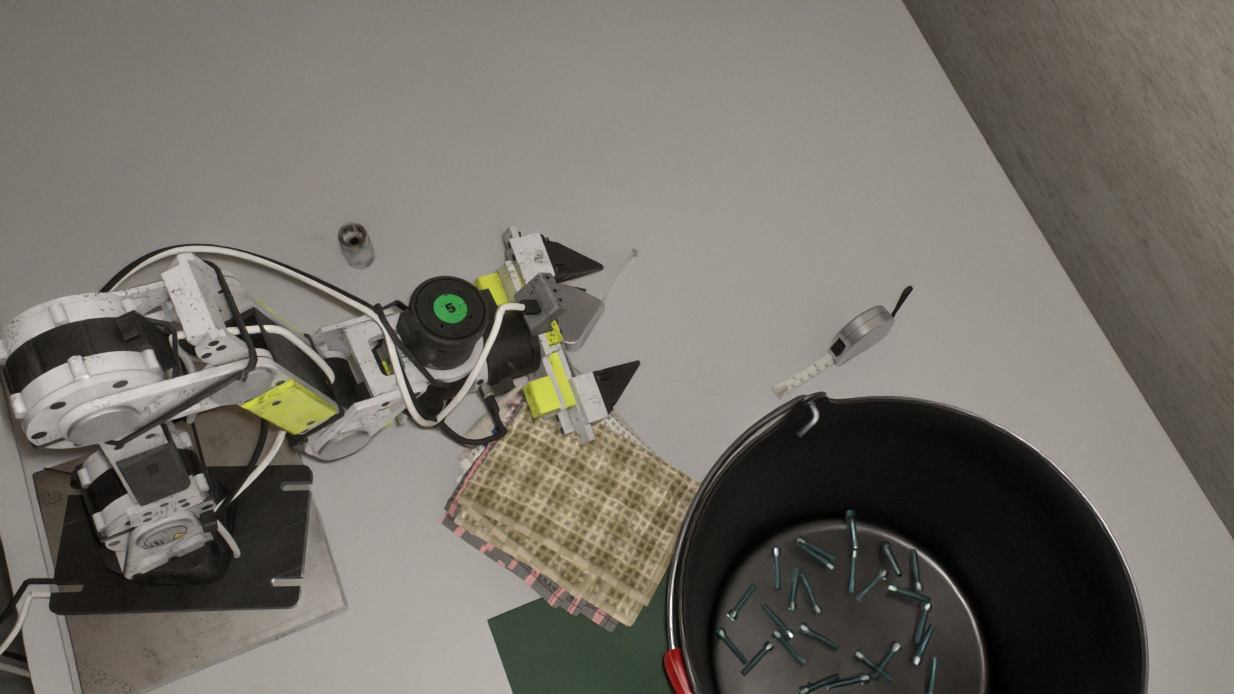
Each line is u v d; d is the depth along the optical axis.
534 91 1.322
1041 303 1.236
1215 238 1.224
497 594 1.115
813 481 1.066
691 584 0.936
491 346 0.968
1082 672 0.949
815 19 1.364
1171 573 1.135
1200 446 1.374
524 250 1.074
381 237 1.252
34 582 1.085
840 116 1.317
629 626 1.104
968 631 1.104
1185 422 1.384
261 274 1.233
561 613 1.107
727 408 1.187
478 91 1.321
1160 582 1.132
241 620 1.086
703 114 1.315
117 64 1.324
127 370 0.748
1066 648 0.976
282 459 1.142
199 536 1.020
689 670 0.869
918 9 1.605
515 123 1.306
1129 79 1.258
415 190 1.273
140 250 1.241
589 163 1.290
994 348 1.217
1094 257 1.430
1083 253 1.448
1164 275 1.320
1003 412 1.191
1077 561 0.952
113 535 0.942
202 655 1.074
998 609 1.073
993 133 1.539
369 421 0.962
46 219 1.252
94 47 1.331
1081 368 1.210
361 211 1.263
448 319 0.938
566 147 1.296
